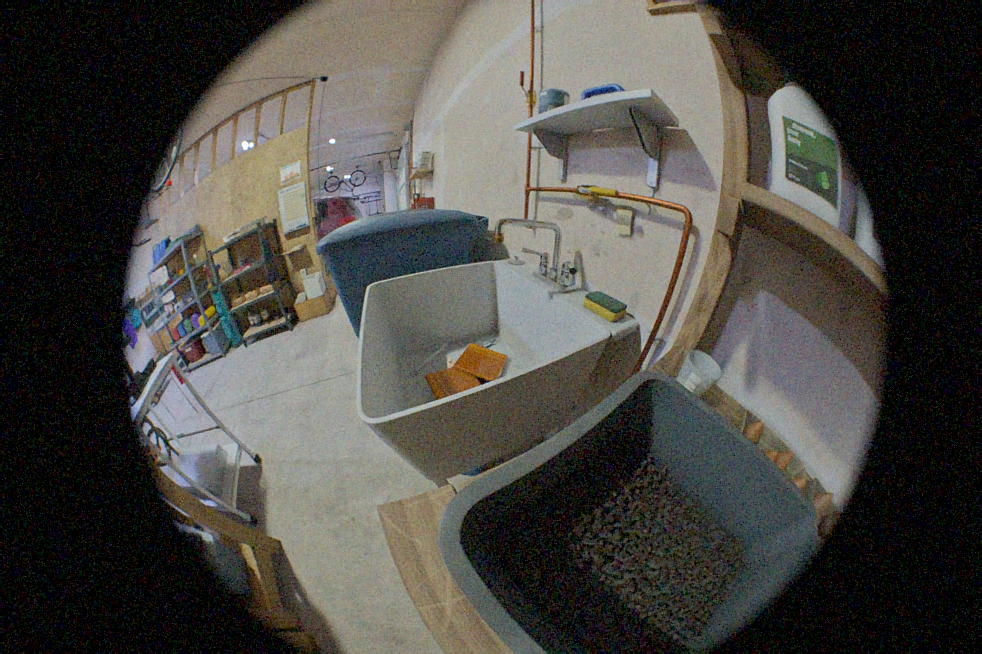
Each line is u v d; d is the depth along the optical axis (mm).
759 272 192
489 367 727
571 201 554
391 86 1485
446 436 325
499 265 801
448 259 884
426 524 141
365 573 372
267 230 1359
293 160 1143
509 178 777
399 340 765
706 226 265
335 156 3748
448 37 685
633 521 134
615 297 526
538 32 263
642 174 340
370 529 568
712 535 84
